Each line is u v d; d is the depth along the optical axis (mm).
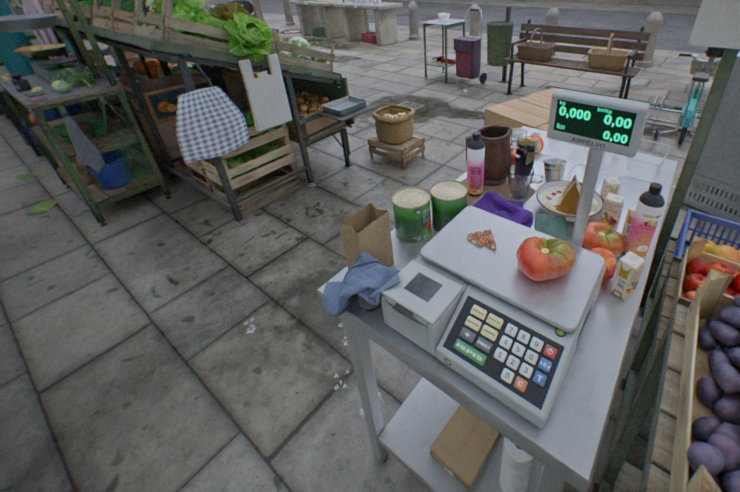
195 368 1535
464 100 4495
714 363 591
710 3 1123
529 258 663
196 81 2853
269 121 2285
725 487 425
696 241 1030
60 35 4744
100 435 1320
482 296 679
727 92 2100
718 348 644
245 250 2173
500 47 4615
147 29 1889
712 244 1349
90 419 1368
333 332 1674
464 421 1138
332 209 2524
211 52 1956
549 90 3175
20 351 1619
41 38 2730
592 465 530
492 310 657
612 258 814
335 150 3336
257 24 2076
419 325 645
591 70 3941
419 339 673
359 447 1272
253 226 2374
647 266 872
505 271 707
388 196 2653
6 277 2016
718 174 2271
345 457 1246
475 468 1031
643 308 1750
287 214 2483
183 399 1425
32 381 1499
